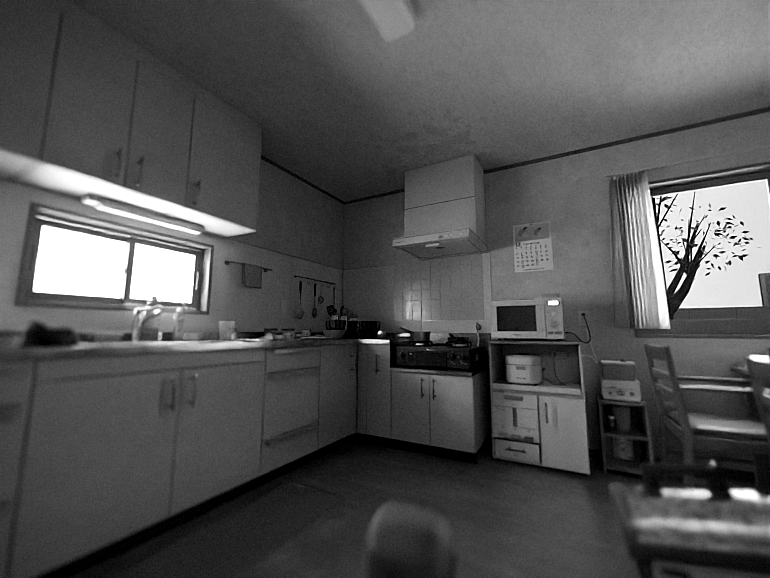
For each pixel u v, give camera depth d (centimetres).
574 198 276.1
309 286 331.5
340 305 373.6
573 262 271.0
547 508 176.8
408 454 254.2
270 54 183.8
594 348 257.2
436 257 324.6
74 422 124.3
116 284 200.7
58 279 178.1
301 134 258.2
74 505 122.8
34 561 113.1
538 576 127.4
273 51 181.8
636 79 201.0
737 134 231.7
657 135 252.9
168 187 184.3
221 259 249.8
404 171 315.0
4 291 153.4
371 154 286.9
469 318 305.4
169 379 154.0
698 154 240.7
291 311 308.3
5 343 116.0
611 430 224.7
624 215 248.6
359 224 378.8
